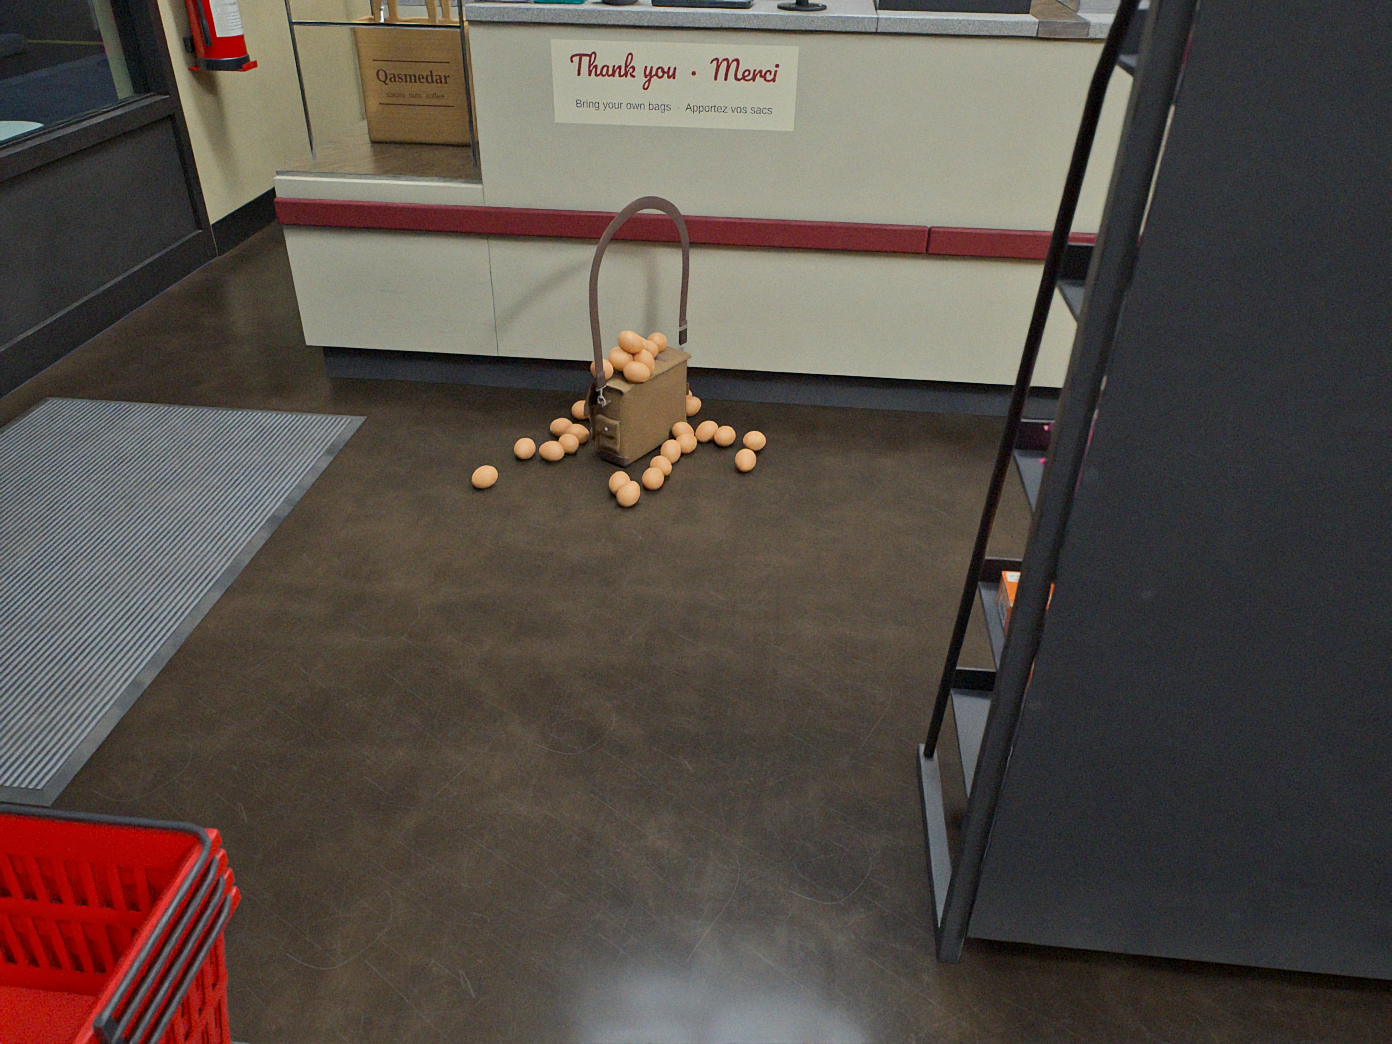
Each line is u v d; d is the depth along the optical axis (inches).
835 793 58.12
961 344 92.71
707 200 88.31
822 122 83.93
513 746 60.89
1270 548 35.17
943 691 54.94
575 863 53.88
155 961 33.68
